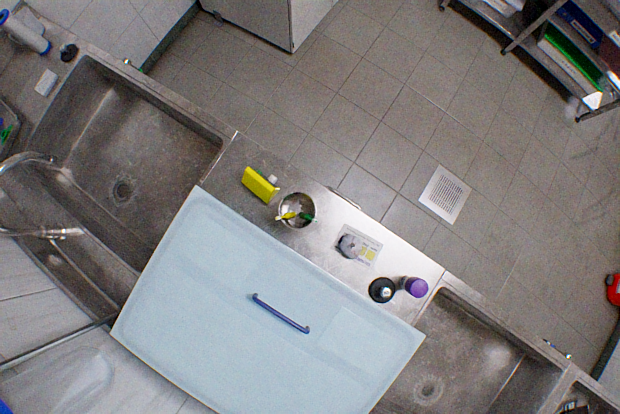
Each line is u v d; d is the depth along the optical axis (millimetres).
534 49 1534
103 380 520
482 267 1679
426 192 1692
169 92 817
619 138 1722
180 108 815
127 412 487
